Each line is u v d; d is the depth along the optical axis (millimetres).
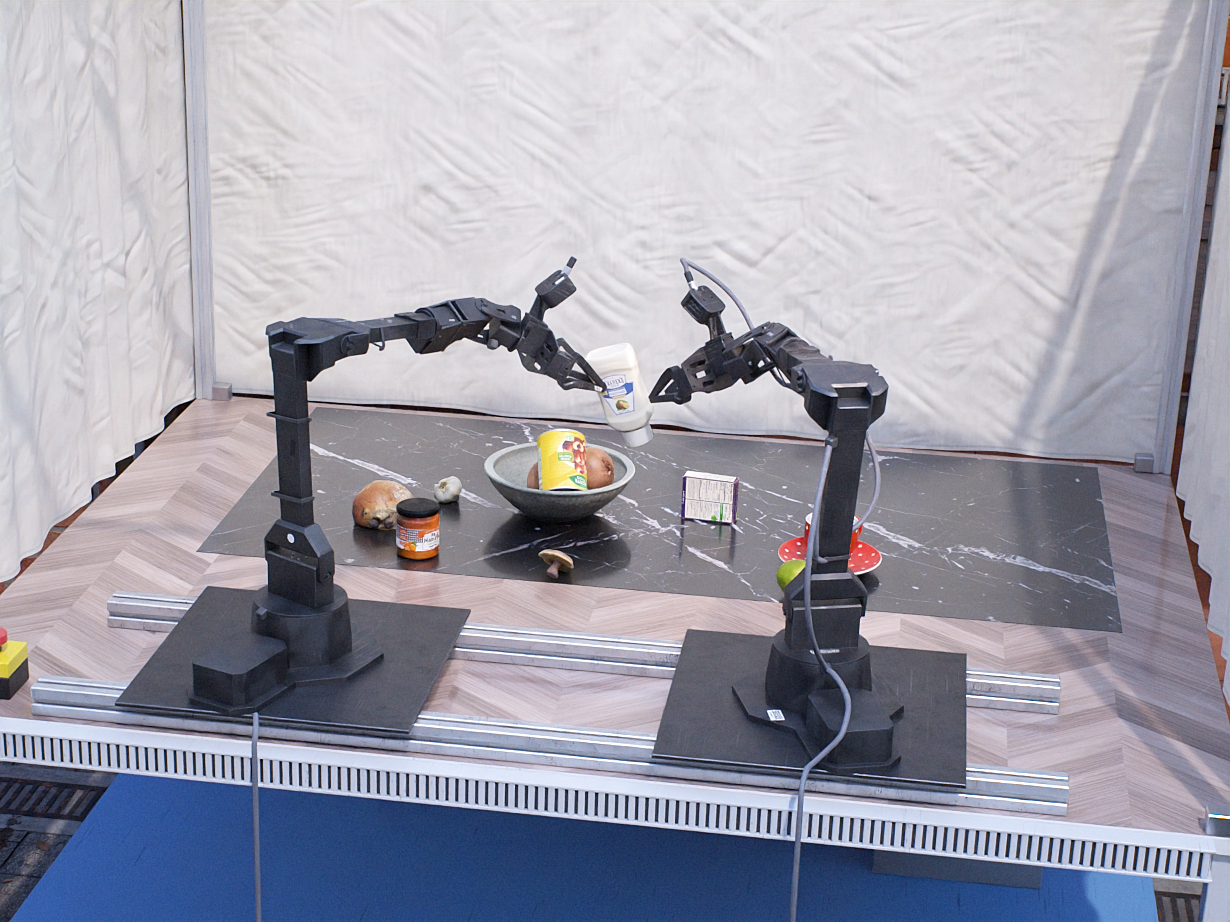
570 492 3538
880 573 3467
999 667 3168
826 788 2811
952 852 2772
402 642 3082
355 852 3631
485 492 3741
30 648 3140
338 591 3032
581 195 3943
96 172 3587
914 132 3810
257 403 4129
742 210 3908
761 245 3927
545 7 3846
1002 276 3884
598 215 3945
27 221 3347
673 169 3915
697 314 3127
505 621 3267
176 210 3989
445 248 4025
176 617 3197
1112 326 3889
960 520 3681
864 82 3798
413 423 4048
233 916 3444
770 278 3946
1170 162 3769
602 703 3029
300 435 2907
